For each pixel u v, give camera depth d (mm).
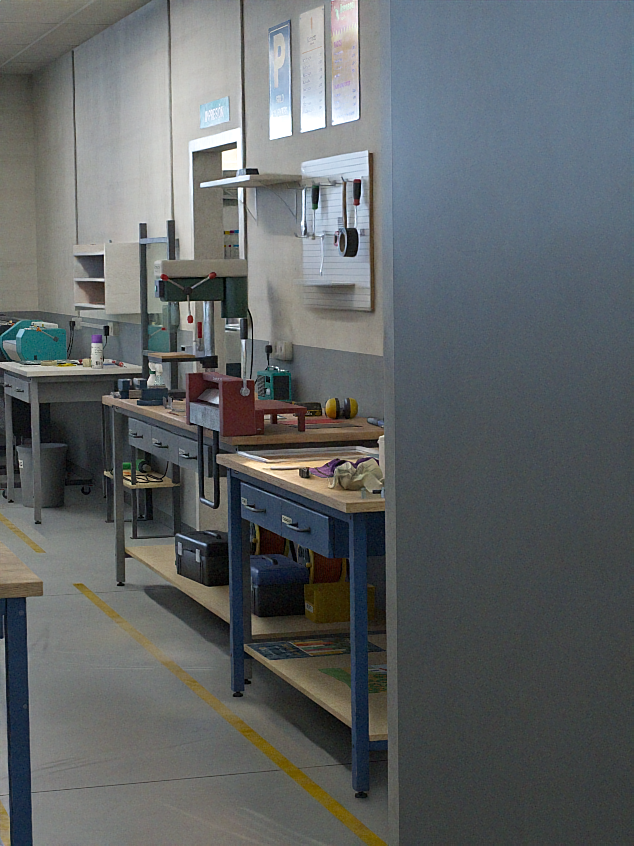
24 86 15474
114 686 7088
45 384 11569
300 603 7458
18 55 14082
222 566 8150
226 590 8043
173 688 7041
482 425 1941
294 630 7153
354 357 7902
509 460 1877
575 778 1757
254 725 6463
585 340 1703
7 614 3884
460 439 2000
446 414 2036
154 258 11425
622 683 1657
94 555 10273
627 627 1644
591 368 1693
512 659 1889
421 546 2124
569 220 1725
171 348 10842
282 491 6198
